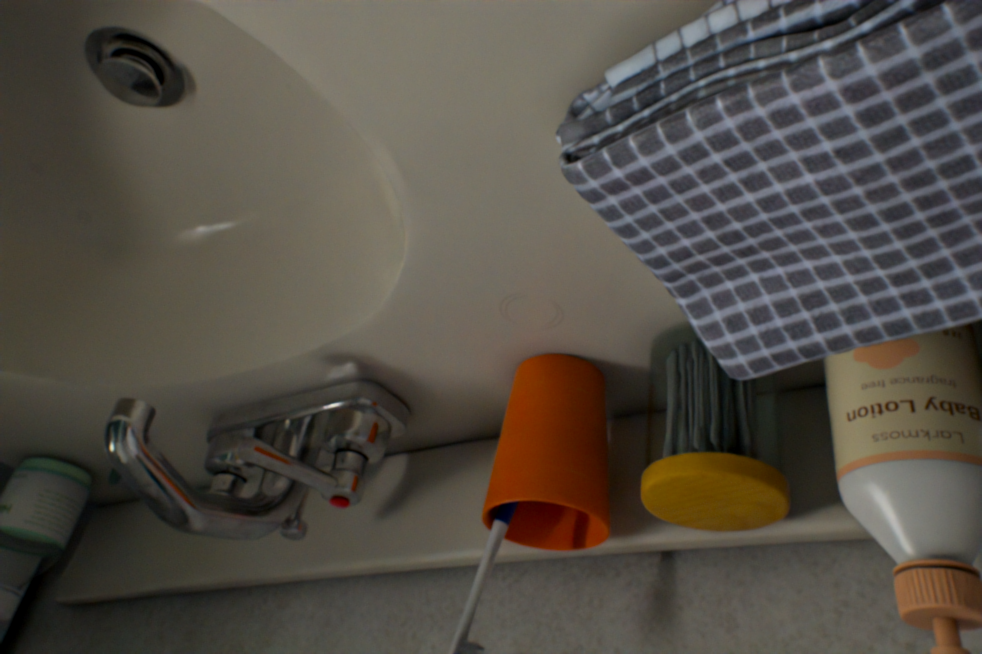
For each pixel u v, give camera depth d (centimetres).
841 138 28.3
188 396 65.0
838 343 36.0
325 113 58.7
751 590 49.8
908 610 37.1
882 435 40.0
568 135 33.6
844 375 43.0
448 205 43.6
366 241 57.8
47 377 66.4
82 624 80.7
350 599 65.2
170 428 69.9
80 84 60.5
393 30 35.4
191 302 67.6
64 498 76.2
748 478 42.9
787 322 36.3
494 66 36.2
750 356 37.7
